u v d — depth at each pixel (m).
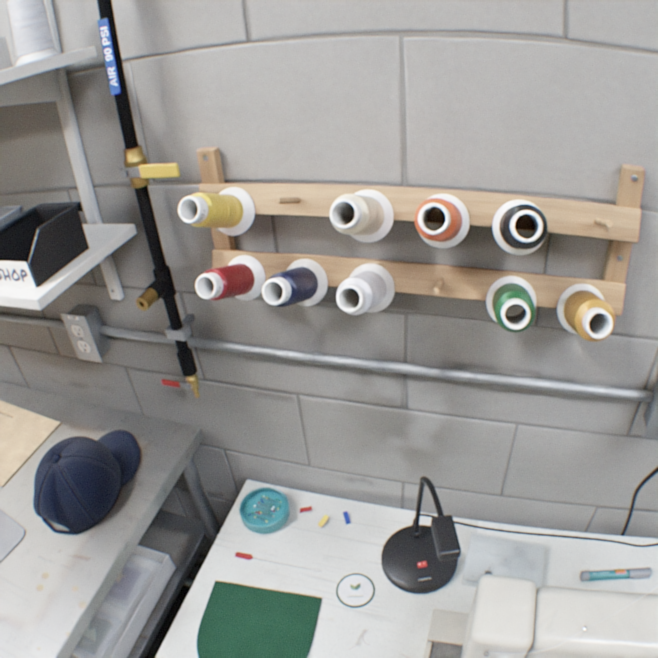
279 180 0.731
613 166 0.581
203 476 1.234
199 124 0.711
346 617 0.858
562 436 0.849
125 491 0.940
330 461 1.055
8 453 1.025
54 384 1.213
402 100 0.618
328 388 0.938
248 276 0.754
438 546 0.653
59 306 1.033
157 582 1.086
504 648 0.550
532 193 0.637
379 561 0.951
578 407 0.804
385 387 0.898
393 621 0.844
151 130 0.736
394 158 0.665
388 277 0.724
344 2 0.561
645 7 0.457
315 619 0.853
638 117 0.535
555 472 0.901
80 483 0.844
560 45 0.519
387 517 1.035
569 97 0.551
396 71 0.597
